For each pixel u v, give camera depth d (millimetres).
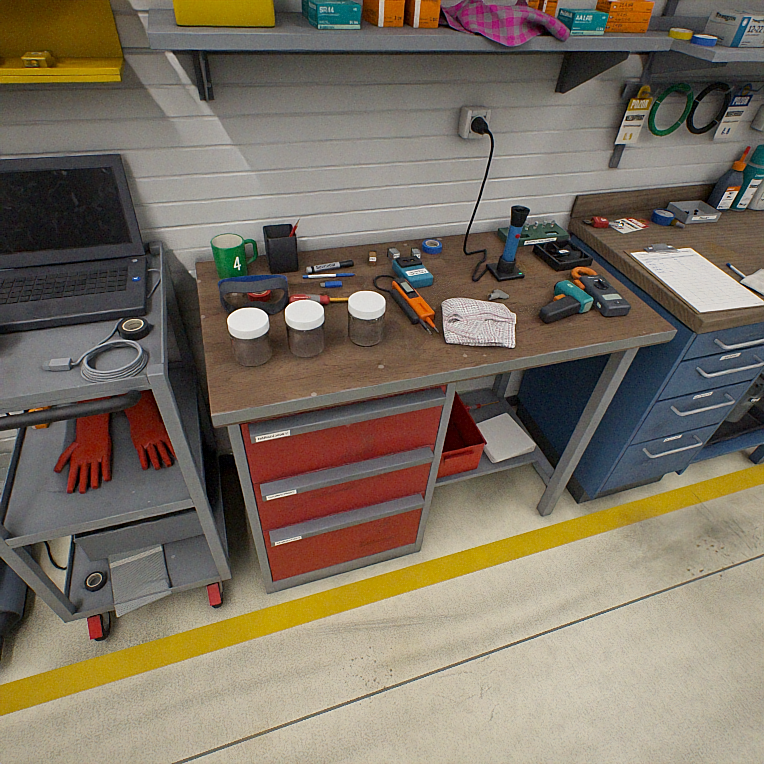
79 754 1251
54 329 1005
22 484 1188
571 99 1351
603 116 1415
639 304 1291
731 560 1746
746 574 1711
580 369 1709
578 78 1248
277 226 1284
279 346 1085
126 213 1131
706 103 1493
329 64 1116
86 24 940
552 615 1571
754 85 1480
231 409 943
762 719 1395
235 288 1109
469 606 1577
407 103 1225
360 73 1148
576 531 1794
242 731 1305
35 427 1306
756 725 1383
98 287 1073
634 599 1624
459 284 1311
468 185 1428
